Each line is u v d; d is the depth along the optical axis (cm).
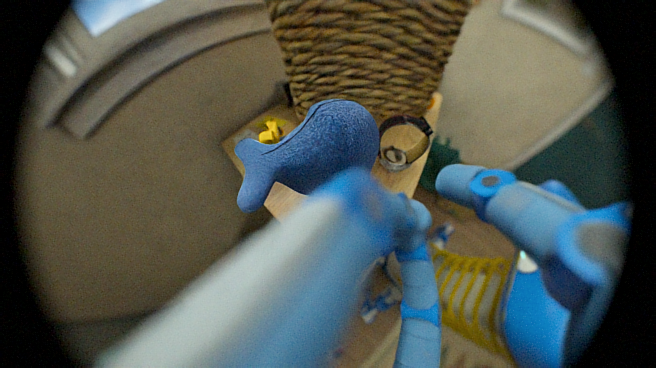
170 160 21.0
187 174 26.3
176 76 13.6
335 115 7.9
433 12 6.8
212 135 27.4
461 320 14.5
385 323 48.9
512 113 31.0
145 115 12.4
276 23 9.0
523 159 35.6
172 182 23.4
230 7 10.6
